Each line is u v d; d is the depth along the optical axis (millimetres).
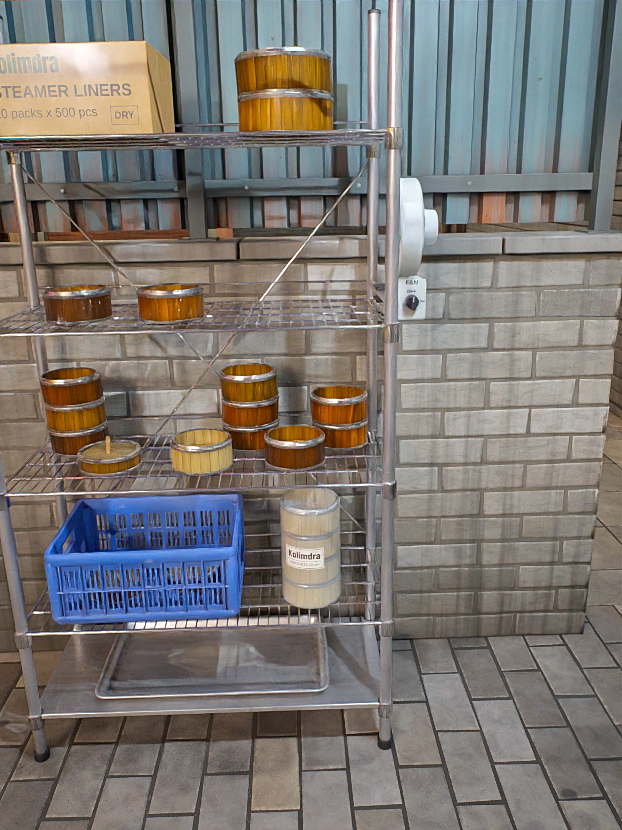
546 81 1672
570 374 1772
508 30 1638
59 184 1695
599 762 1558
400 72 1193
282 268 1678
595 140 1720
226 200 1741
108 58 1214
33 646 1966
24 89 1230
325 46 1657
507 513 1884
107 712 1564
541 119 1697
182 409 1772
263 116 1275
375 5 1616
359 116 1684
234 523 1751
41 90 1230
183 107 1616
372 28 1462
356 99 1673
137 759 1592
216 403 1770
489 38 1650
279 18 1618
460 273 1691
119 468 1482
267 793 1494
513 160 1744
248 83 1276
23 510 1842
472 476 1848
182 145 1455
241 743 1632
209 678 1665
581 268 1697
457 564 1925
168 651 1766
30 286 1598
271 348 1732
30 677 1526
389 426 1377
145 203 1740
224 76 1650
